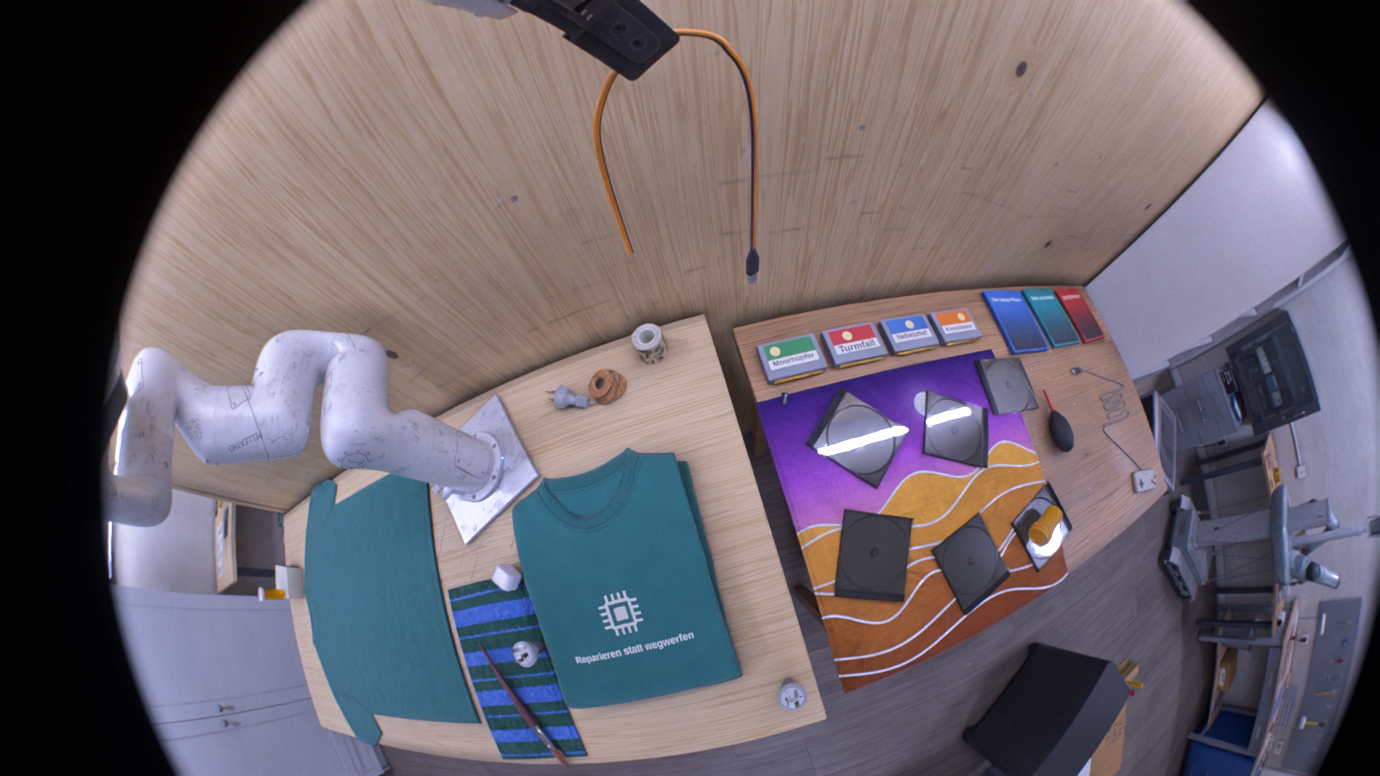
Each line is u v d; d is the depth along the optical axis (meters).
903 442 0.601
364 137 0.097
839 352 0.616
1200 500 1.288
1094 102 0.158
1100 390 0.632
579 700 0.423
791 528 1.306
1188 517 1.089
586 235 0.360
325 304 0.217
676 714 0.459
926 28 0.142
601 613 0.456
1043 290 0.673
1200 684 0.971
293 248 0.124
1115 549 1.255
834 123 0.280
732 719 0.458
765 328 0.647
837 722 1.153
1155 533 1.260
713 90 0.221
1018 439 0.603
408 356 0.393
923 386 0.623
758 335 0.644
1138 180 0.274
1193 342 0.407
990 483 0.586
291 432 0.172
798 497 0.583
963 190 0.395
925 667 1.189
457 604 0.483
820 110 0.261
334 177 0.106
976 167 0.344
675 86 0.207
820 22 0.151
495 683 0.456
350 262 0.201
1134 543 1.256
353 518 0.509
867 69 0.205
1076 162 0.290
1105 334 0.670
